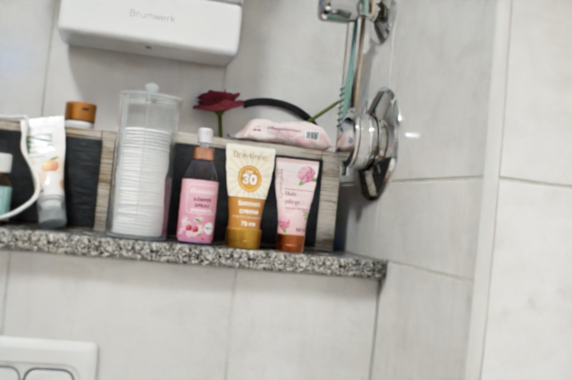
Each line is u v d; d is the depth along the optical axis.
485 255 0.596
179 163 0.845
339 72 1.024
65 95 0.922
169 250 0.727
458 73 0.672
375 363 0.797
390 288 0.779
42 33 0.915
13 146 0.794
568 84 0.619
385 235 0.810
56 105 0.919
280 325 0.778
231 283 0.764
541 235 0.610
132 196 0.738
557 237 0.614
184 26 0.865
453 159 0.665
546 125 0.612
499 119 0.600
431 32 0.742
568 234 0.617
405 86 0.797
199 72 0.970
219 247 0.749
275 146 0.879
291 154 0.884
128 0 0.847
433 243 0.687
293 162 0.816
